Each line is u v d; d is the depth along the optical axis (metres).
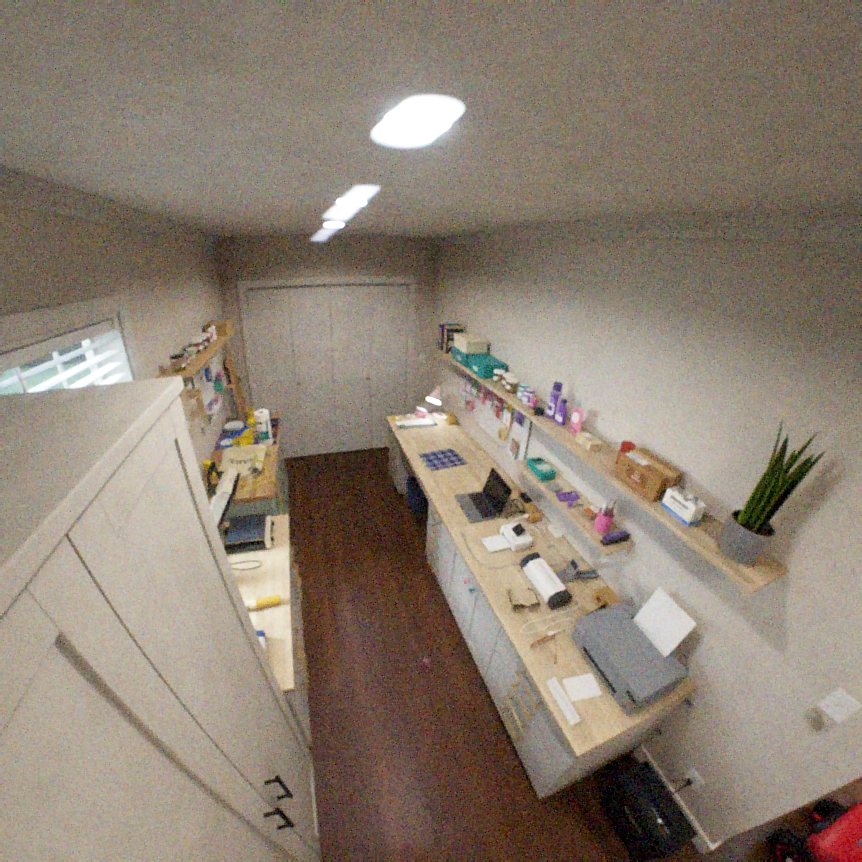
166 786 0.387
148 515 0.502
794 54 0.290
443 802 1.453
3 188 0.701
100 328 1.222
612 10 0.285
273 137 0.697
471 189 1.222
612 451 1.702
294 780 1.123
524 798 1.463
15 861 0.185
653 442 1.500
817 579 0.887
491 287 2.758
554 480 2.147
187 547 0.642
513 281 2.447
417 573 2.872
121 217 1.288
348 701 1.897
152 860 0.321
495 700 1.836
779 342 0.950
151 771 0.366
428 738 1.729
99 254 1.197
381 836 1.322
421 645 2.273
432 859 1.252
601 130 0.581
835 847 0.990
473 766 1.601
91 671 0.306
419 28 0.343
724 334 1.123
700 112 0.450
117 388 0.595
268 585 1.770
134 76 0.407
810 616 0.904
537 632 1.583
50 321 0.912
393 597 2.639
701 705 1.269
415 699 1.931
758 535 0.933
